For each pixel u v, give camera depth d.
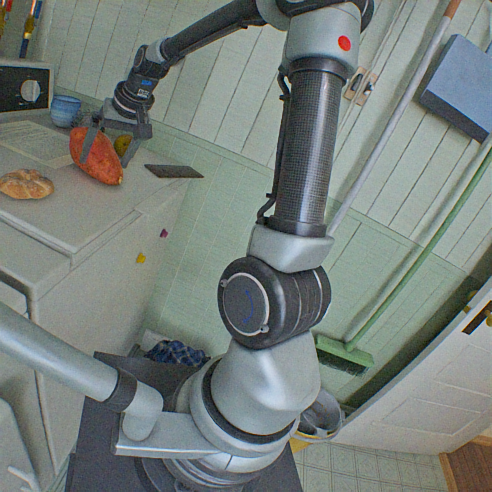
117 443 0.212
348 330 1.121
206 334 1.248
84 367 0.169
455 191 0.815
